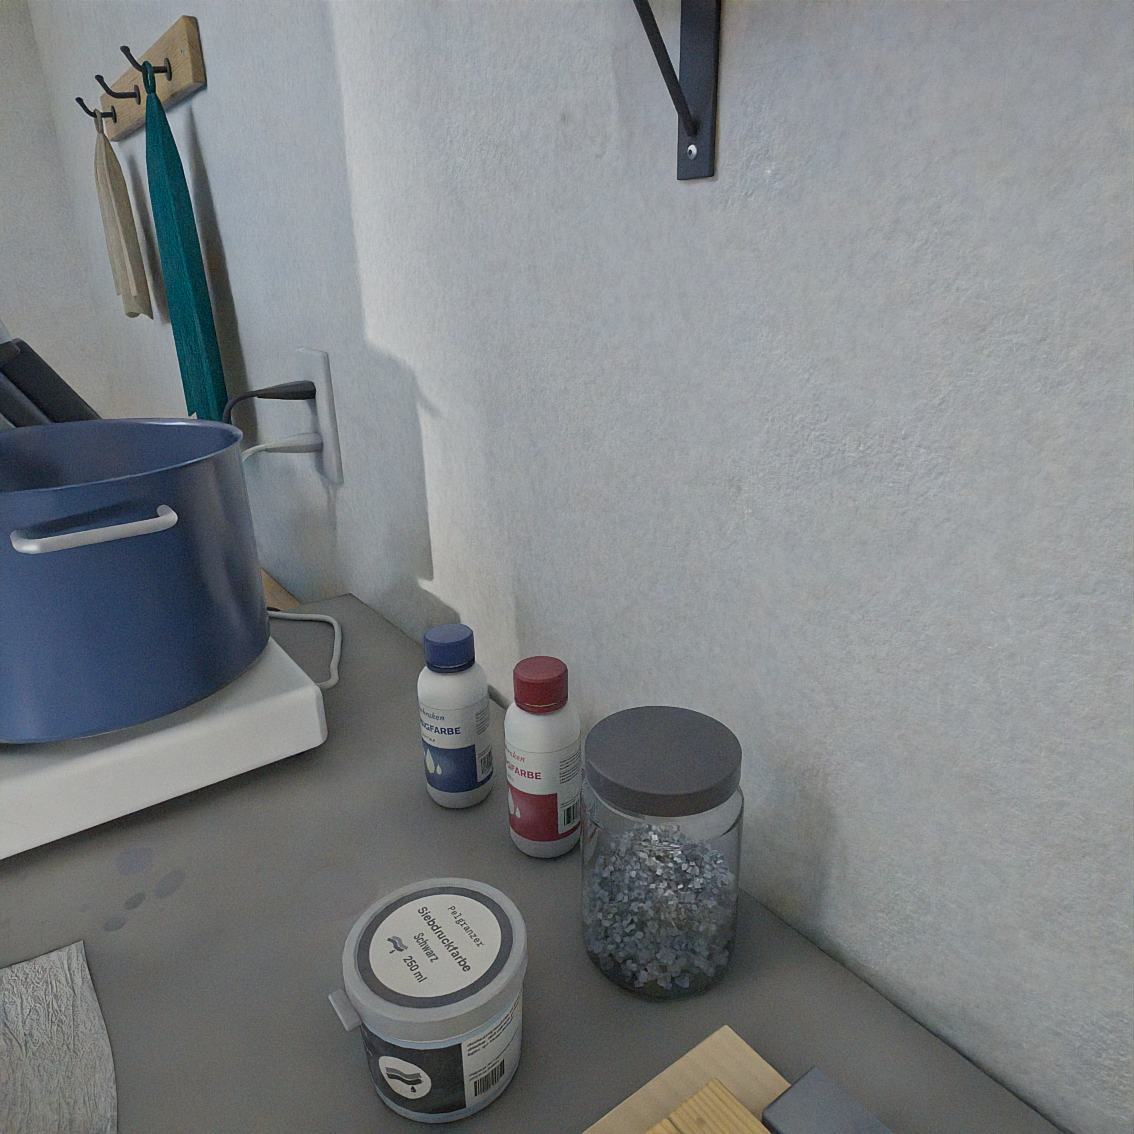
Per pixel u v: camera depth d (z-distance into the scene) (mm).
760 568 446
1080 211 285
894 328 351
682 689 525
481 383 638
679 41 408
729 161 401
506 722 508
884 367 359
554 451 579
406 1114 368
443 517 747
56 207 2006
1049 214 293
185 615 560
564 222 512
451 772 562
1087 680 320
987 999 392
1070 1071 365
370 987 353
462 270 623
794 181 374
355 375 836
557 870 519
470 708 549
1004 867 368
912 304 342
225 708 595
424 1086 356
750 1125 319
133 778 557
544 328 555
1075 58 276
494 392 626
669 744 418
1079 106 279
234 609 601
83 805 542
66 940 474
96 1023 420
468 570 731
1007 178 302
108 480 499
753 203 395
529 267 553
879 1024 411
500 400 622
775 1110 328
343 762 636
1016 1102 372
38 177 1969
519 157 534
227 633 595
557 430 570
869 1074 386
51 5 1658
